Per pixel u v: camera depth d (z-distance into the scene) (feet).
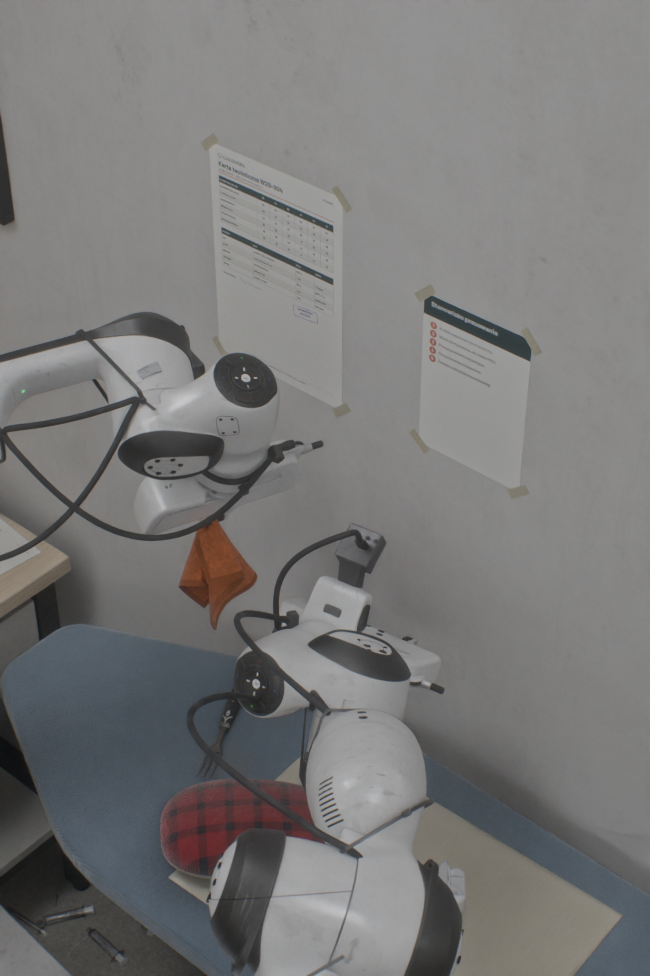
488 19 5.472
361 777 4.797
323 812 4.818
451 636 7.185
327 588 6.275
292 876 4.629
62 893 10.323
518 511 6.520
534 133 5.572
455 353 6.326
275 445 6.242
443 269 6.158
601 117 5.360
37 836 9.745
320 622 6.236
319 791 4.854
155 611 8.763
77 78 7.051
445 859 6.901
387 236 6.270
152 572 8.592
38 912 10.215
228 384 5.867
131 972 9.887
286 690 5.809
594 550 6.341
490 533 6.692
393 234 6.243
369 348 6.642
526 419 6.246
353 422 6.930
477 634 7.059
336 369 6.835
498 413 6.327
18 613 8.729
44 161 7.494
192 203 6.942
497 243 5.918
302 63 6.131
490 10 5.449
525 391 6.176
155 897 6.758
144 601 8.790
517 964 6.513
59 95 7.189
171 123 6.785
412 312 6.378
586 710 6.824
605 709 6.742
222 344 7.265
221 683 7.672
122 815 7.082
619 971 6.492
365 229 6.330
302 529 7.535
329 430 7.062
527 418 6.240
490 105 5.639
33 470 5.798
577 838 7.279
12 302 8.240
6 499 9.262
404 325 6.442
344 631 6.043
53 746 7.378
